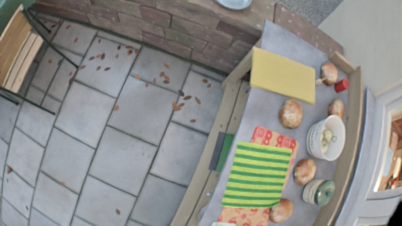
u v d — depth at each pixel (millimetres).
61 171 1397
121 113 1531
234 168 635
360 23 747
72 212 1311
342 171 564
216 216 592
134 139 1487
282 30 773
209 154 1262
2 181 1310
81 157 1436
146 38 1592
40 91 1549
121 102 1551
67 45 1656
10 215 1214
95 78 1590
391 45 418
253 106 689
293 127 644
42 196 1323
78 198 1355
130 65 1623
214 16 982
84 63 1619
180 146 1484
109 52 1646
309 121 679
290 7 1855
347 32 913
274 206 569
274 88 696
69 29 1696
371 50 629
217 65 1535
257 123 675
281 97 700
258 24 933
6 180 1318
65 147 1448
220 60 1461
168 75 1612
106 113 1526
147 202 1371
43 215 1273
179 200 1382
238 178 624
